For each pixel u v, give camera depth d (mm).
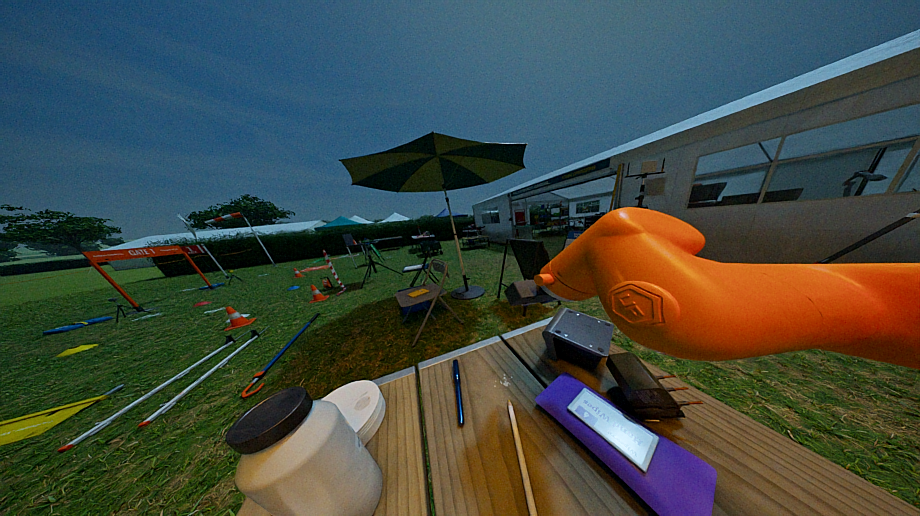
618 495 202
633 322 105
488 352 442
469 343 1311
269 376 1190
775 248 1702
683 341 86
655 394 241
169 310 2803
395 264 4676
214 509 607
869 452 583
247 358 1404
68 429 958
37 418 1034
